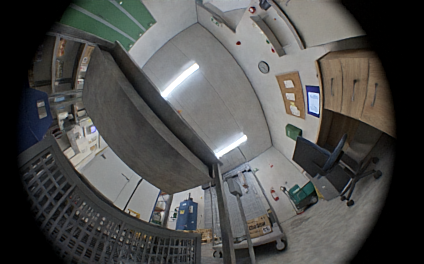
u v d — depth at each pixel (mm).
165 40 1162
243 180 1060
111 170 966
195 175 439
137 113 264
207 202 3057
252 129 2708
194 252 102
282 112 1459
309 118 719
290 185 1455
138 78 303
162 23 559
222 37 1130
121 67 235
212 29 1011
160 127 373
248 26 462
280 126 1846
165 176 453
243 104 2299
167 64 1661
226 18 529
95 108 206
